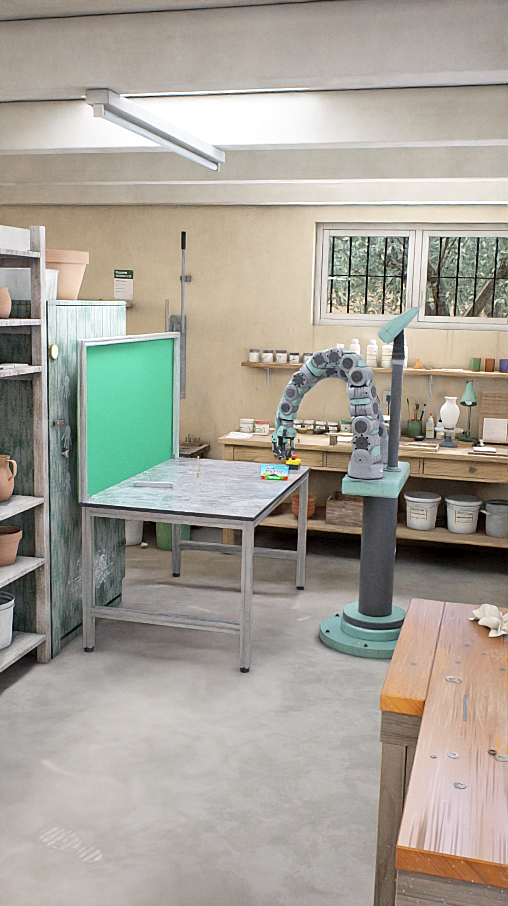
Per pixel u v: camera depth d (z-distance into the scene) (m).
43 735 3.445
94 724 3.544
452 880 1.579
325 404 6.288
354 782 3.165
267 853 2.747
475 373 5.792
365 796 3.078
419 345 6.054
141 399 4.801
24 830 2.832
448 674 2.333
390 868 2.282
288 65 2.640
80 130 3.990
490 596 5.229
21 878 2.599
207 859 2.710
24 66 2.856
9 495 3.892
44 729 3.493
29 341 3.944
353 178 4.781
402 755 2.225
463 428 6.064
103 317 4.440
